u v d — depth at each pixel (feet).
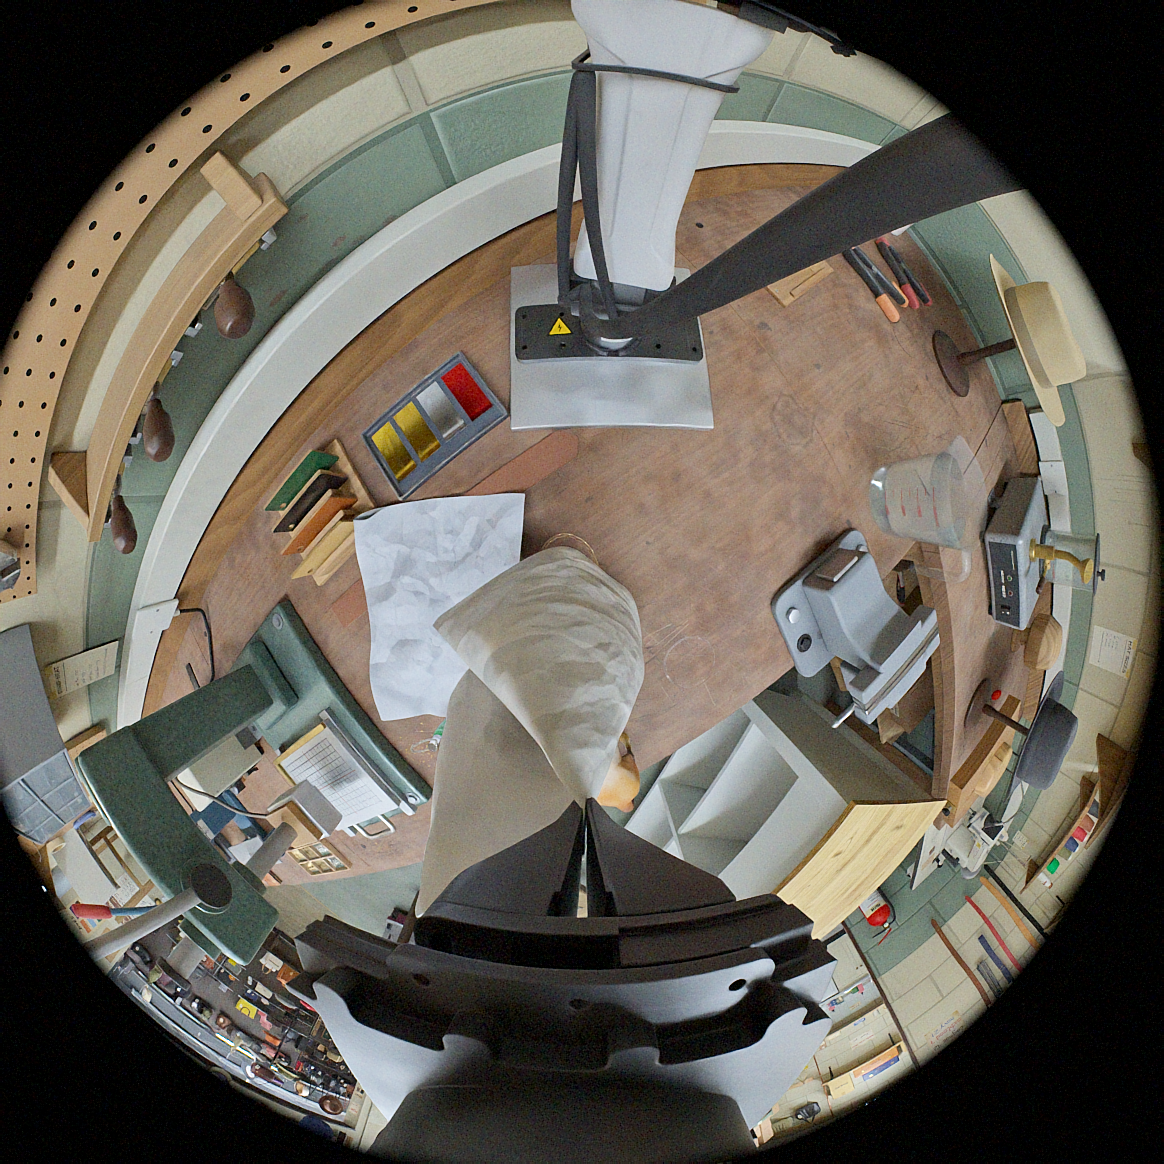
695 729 1.295
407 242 0.619
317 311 0.640
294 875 1.660
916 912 1.837
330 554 1.148
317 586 1.258
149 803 0.360
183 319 0.252
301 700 1.245
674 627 1.235
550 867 0.184
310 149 0.203
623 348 0.997
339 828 1.272
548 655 0.545
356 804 1.230
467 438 1.148
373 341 0.962
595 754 0.420
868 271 0.862
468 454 1.169
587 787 0.370
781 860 1.655
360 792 1.216
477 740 0.577
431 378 1.114
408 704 1.261
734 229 0.962
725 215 0.948
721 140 0.502
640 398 1.079
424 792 1.313
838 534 1.161
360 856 1.516
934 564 1.216
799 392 1.084
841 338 1.023
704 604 1.220
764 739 2.874
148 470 0.568
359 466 1.183
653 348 1.019
